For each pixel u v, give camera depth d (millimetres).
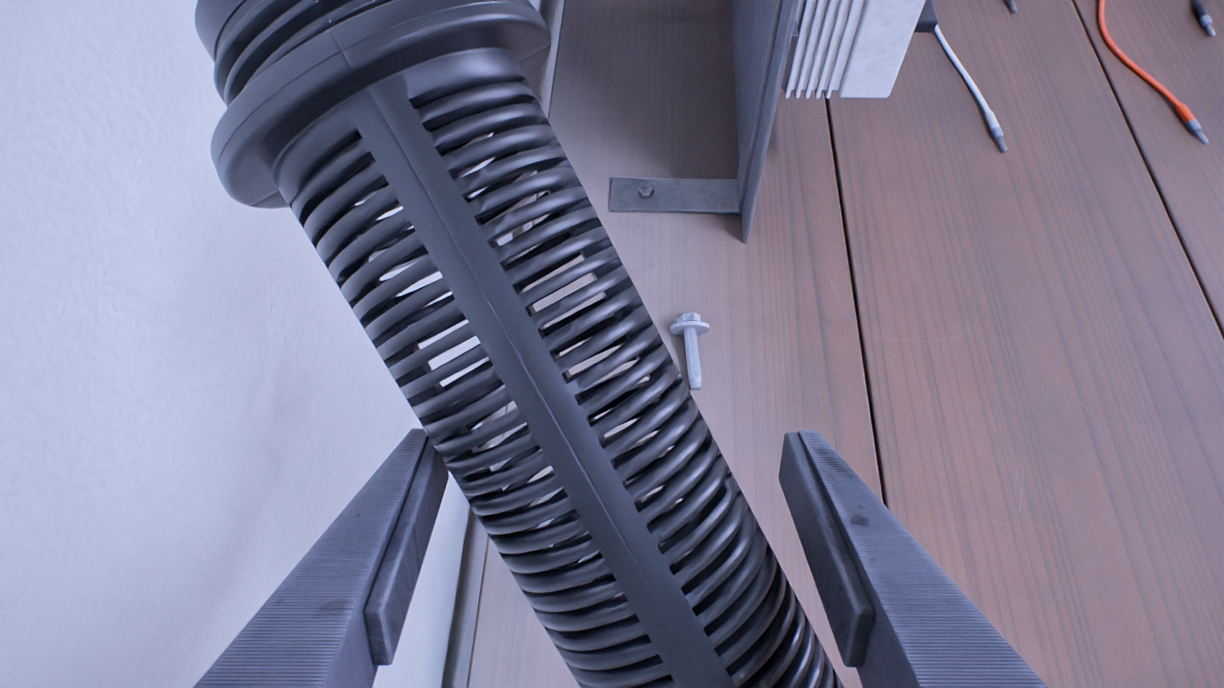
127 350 146
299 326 217
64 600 132
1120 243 472
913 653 65
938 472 397
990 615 358
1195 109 532
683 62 583
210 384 173
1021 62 566
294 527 217
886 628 69
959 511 385
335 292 241
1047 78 555
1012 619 357
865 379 435
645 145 536
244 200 83
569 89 572
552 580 79
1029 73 559
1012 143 522
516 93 79
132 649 150
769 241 485
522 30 79
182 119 160
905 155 520
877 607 72
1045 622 355
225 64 75
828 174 514
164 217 155
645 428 78
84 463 135
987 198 496
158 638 158
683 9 619
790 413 419
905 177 509
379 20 67
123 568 146
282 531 210
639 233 493
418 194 72
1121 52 562
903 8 376
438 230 72
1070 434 405
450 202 72
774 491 395
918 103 547
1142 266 462
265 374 198
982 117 537
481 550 470
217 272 175
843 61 409
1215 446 398
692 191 506
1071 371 425
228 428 181
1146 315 443
